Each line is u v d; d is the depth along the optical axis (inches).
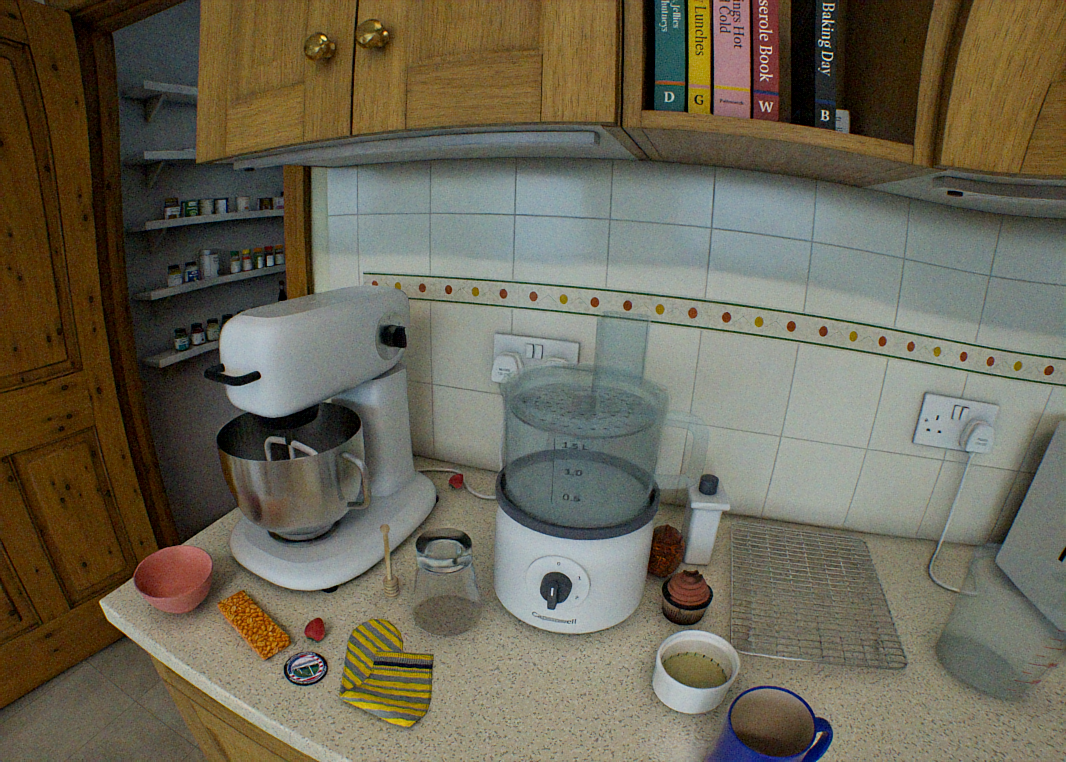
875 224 24.49
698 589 23.06
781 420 29.98
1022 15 11.34
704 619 23.76
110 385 53.17
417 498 31.79
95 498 52.85
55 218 43.16
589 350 32.95
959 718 15.93
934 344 25.00
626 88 17.16
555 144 20.30
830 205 25.19
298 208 36.56
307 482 23.42
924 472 27.25
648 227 29.35
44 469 46.39
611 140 21.35
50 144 40.69
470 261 33.81
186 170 70.18
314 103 20.65
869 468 28.66
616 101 17.02
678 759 16.19
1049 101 11.69
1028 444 24.05
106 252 51.00
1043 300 21.71
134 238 63.91
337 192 35.56
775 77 15.91
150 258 67.62
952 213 22.41
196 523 83.37
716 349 30.16
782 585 25.79
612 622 22.91
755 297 28.42
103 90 44.79
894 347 26.07
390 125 19.85
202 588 21.54
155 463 63.10
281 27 19.96
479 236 33.06
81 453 50.63
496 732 17.74
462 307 35.03
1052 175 12.19
